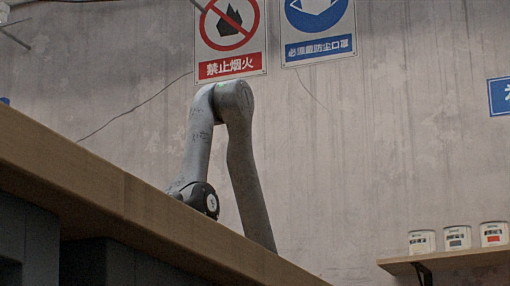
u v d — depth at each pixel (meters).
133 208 0.743
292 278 1.010
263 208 1.813
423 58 3.959
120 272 0.776
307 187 3.986
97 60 4.490
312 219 3.944
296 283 1.018
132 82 4.395
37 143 0.642
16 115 0.625
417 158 3.861
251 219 1.806
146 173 4.252
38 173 0.639
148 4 4.474
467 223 3.728
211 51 4.295
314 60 4.117
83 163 0.689
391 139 3.918
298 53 4.151
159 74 4.358
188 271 0.881
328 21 4.142
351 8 4.121
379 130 3.945
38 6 4.688
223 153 4.152
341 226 3.895
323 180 3.971
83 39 4.547
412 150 3.877
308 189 3.982
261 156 4.090
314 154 4.013
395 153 3.897
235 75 4.225
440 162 3.825
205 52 4.304
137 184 0.753
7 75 4.645
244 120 1.784
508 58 3.838
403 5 4.048
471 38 3.912
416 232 3.635
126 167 4.293
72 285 0.766
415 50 3.980
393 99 3.958
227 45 4.276
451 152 3.821
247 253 0.918
